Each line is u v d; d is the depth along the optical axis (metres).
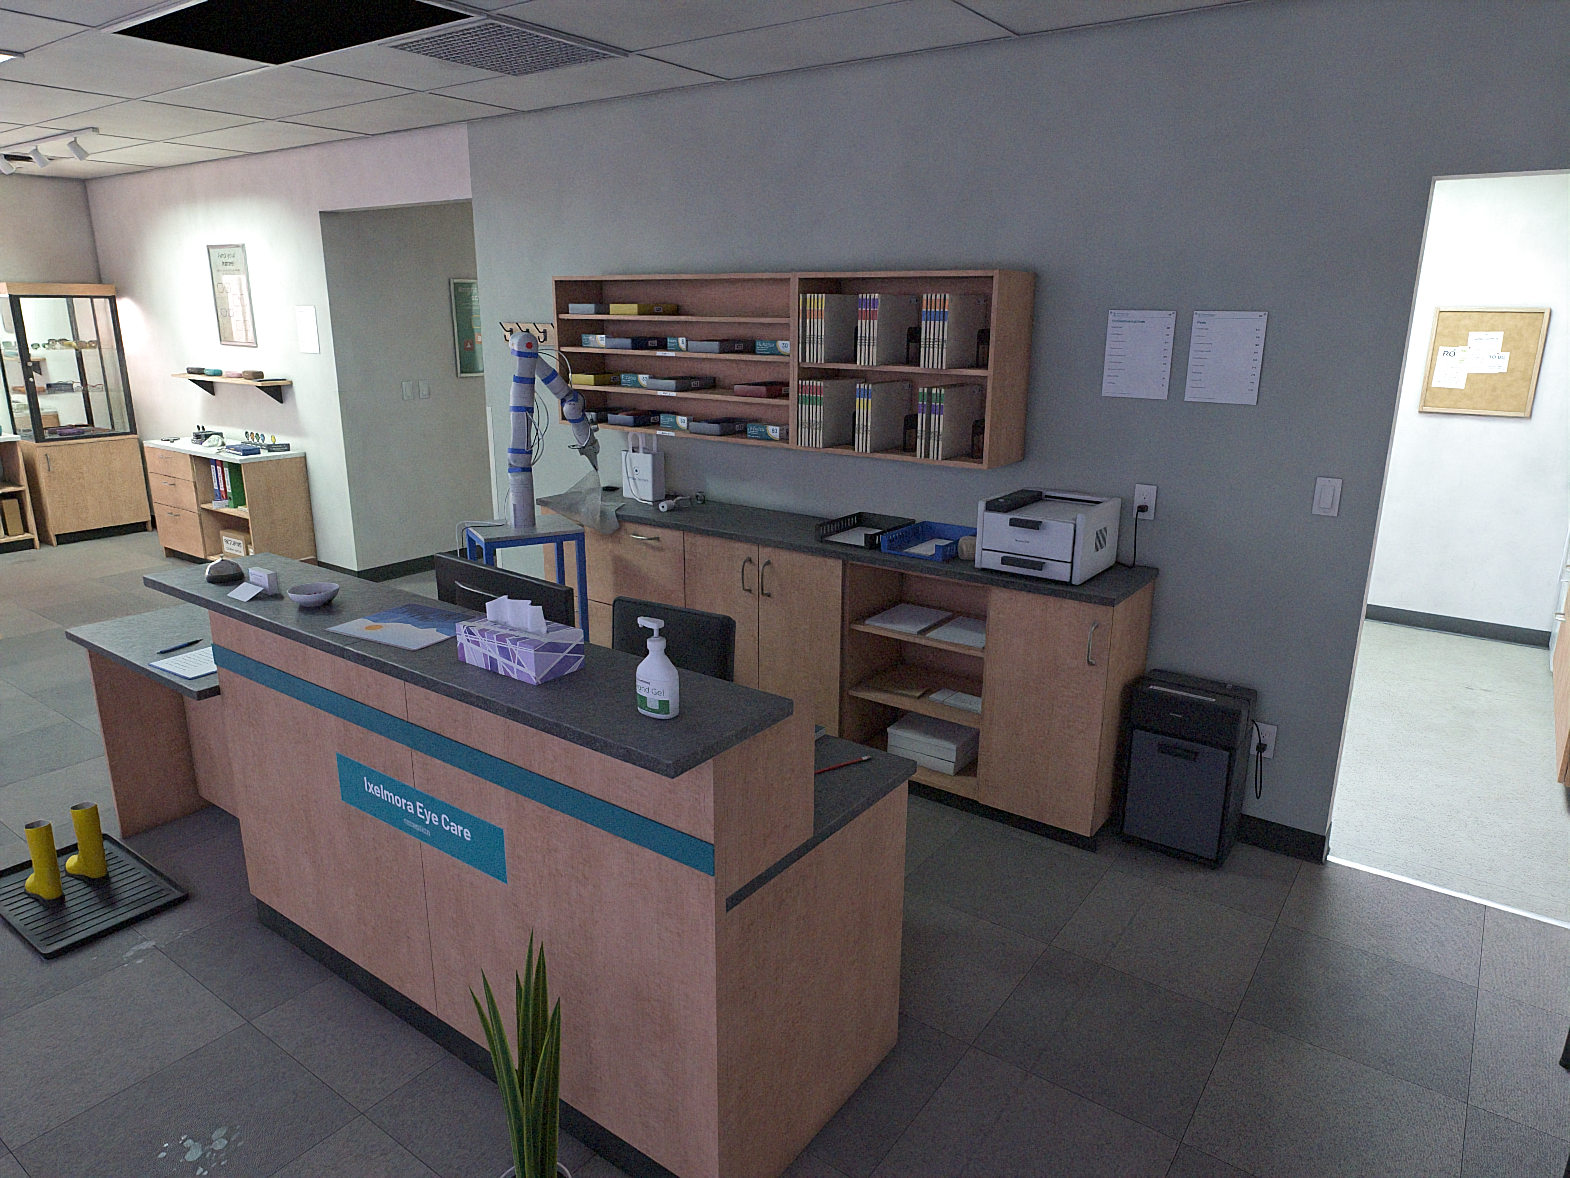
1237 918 2.979
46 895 2.963
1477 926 2.949
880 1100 2.284
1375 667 5.088
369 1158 2.116
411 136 5.178
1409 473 5.585
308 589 2.354
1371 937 2.893
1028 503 3.371
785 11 3.036
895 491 3.927
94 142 5.662
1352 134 2.817
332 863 2.546
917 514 3.891
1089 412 3.416
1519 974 2.736
